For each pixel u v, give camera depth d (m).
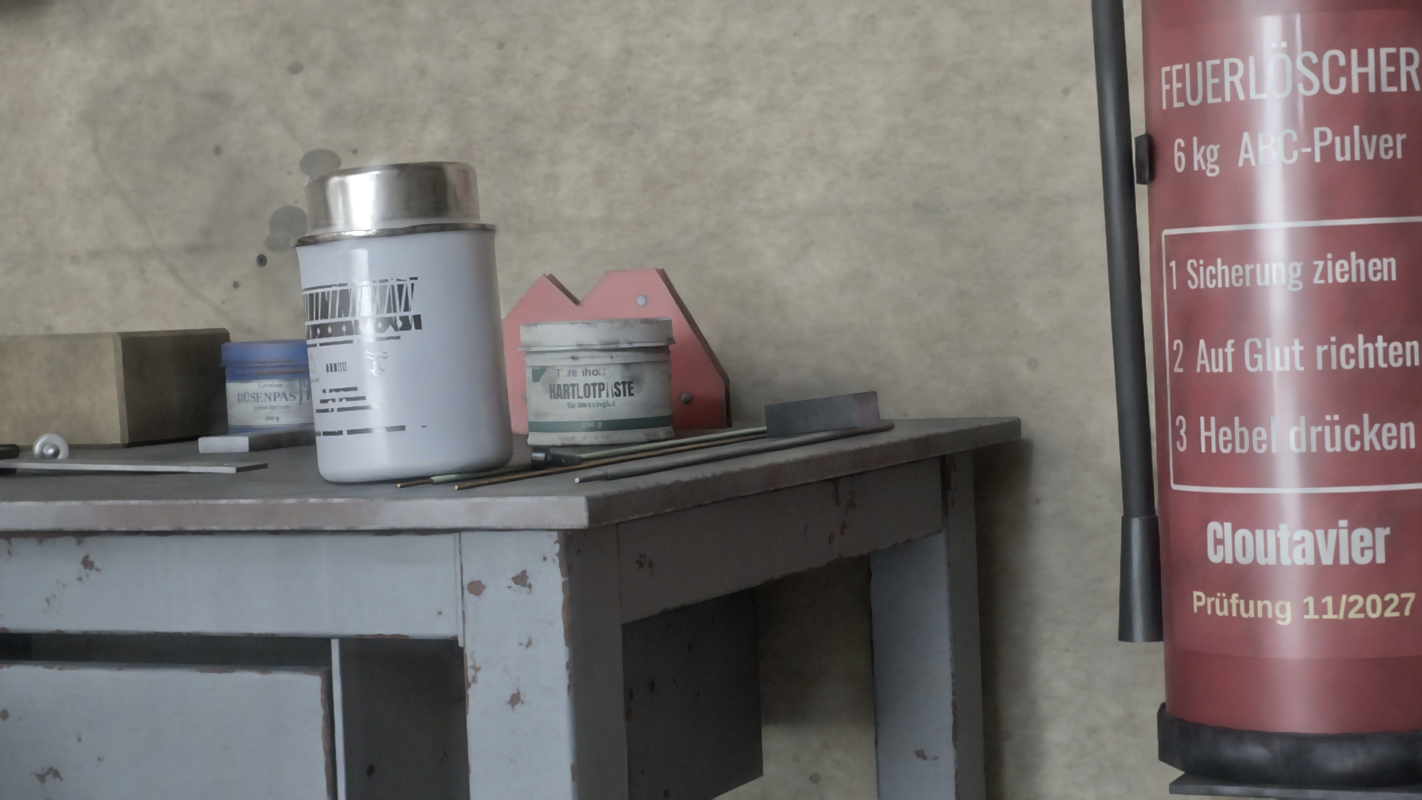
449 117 1.538
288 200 1.587
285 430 1.399
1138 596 1.279
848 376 1.444
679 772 1.274
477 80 1.530
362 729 1.016
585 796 0.966
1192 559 1.217
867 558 1.445
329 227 1.040
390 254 1.027
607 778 0.983
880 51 1.427
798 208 1.451
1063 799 1.406
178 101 1.616
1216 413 1.199
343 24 1.565
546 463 1.085
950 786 1.341
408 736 1.047
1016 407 1.405
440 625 0.981
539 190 1.517
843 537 1.210
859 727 1.452
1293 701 1.184
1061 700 1.403
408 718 1.047
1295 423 1.177
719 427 1.381
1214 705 1.210
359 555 0.994
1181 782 1.204
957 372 1.418
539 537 0.960
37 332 1.668
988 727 1.421
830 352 1.448
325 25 1.570
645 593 1.020
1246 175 1.182
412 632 0.987
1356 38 1.165
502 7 1.520
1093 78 1.379
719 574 1.084
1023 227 1.399
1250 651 1.193
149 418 1.465
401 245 1.027
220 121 1.604
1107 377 1.384
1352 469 1.172
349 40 1.564
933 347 1.423
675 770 1.270
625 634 1.224
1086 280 1.386
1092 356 1.387
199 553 1.024
